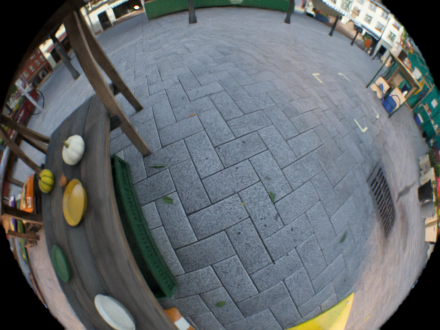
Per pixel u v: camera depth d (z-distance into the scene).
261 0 2.571
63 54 0.604
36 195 0.444
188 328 0.259
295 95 0.747
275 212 0.505
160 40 1.191
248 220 0.497
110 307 0.136
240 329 0.299
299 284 0.381
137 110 0.690
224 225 0.490
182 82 0.782
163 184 0.547
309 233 0.466
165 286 0.318
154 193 0.533
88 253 0.196
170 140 0.620
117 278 0.184
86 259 0.187
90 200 0.250
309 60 0.998
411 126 0.917
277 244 0.459
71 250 0.186
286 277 0.405
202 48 0.993
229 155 0.593
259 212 0.507
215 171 0.568
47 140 0.329
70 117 0.376
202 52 0.954
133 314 0.146
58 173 0.273
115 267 0.195
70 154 0.241
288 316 0.311
